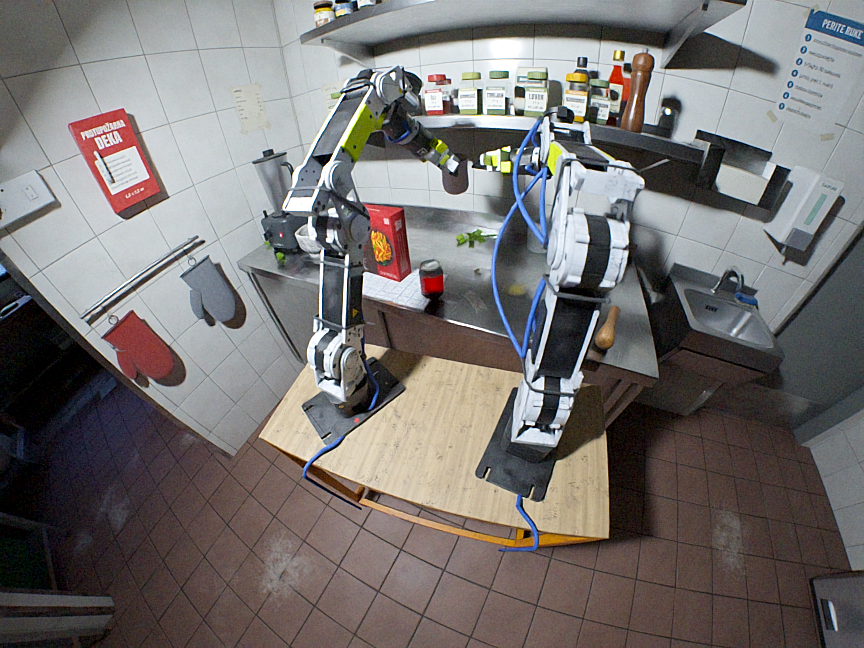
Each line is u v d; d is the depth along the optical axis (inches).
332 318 17.62
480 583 31.77
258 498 41.80
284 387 59.95
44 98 10.43
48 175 13.45
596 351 22.57
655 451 43.57
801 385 31.30
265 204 43.73
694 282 30.99
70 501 32.22
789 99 12.75
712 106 18.02
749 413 41.94
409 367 24.68
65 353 63.39
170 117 23.53
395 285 31.46
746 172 18.08
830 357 25.32
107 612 18.97
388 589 31.52
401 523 39.77
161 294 30.42
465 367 24.32
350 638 25.53
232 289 42.34
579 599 27.69
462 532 34.37
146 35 15.96
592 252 9.19
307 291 37.33
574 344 12.71
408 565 34.44
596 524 13.56
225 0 21.17
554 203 10.51
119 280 24.20
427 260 27.84
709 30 13.45
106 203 20.25
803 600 15.48
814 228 15.59
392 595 30.81
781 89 12.72
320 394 22.33
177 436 50.24
